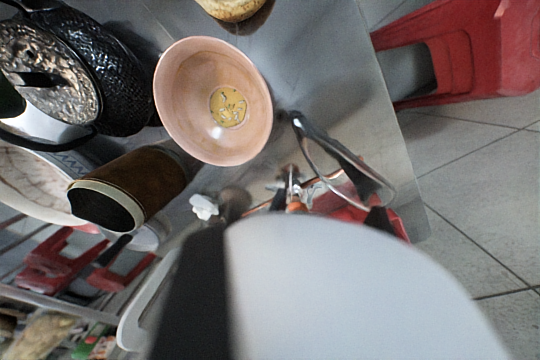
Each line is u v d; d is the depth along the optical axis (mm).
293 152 221
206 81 160
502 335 210
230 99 176
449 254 302
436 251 318
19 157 207
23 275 1203
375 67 162
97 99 130
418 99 537
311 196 227
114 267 1949
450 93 433
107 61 128
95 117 138
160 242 322
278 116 193
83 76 120
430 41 393
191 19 145
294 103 184
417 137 566
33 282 1234
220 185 257
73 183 152
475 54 326
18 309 699
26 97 129
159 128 205
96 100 130
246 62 121
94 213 182
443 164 435
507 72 309
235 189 261
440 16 350
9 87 158
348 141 210
